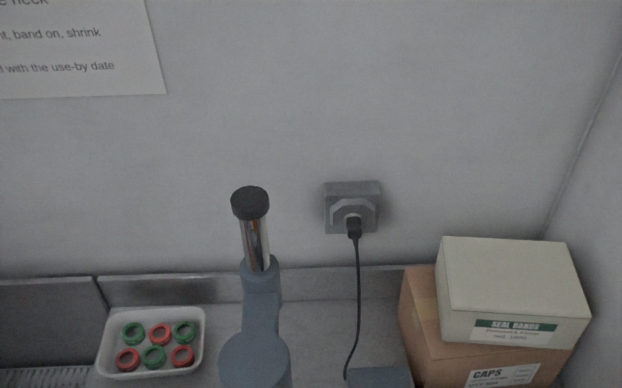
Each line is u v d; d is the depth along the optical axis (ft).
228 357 1.818
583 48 2.575
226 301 3.800
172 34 2.451
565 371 3.305
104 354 3.418
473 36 2.510
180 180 3.096
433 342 2.932
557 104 2.805
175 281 3.612
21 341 3.985
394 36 2.496
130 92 2.650
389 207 3.319
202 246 3.521
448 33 2.495
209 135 2.871
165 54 2.521
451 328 2.835
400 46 2.534
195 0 2.341
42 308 3.693
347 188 3.103
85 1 2.316
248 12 2.388
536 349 2.904
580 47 2.571
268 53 2.536
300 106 2.758
